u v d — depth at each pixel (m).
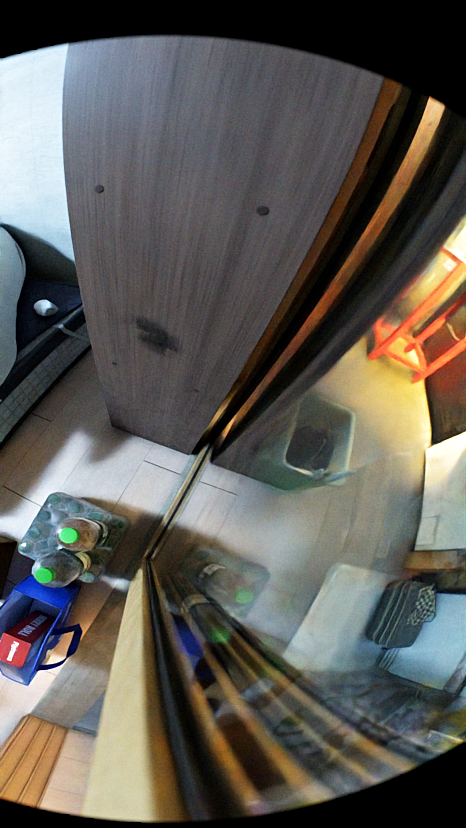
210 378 0.479
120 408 0.765
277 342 0.441
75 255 0.307
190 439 0.781
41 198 0.613
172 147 0.128
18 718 0.346
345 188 0.282
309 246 0.196
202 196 0.181
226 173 0.147
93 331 0.471
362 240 0.159
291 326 0.391
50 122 0.265
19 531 0.744
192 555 0.239
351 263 0.178
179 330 0.393
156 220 0.225
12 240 0.749
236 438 0.397
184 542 0.319
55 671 0.512
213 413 0.592
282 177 0.133
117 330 0.445
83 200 0.213
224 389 0.493
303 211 0.161
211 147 0.120
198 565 0.199
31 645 0.407
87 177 0.178
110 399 0.733
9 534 0.735
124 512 0.812
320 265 0.274
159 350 0.458
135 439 0.934
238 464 0.286
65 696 0.454
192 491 0.583
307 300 0.333
